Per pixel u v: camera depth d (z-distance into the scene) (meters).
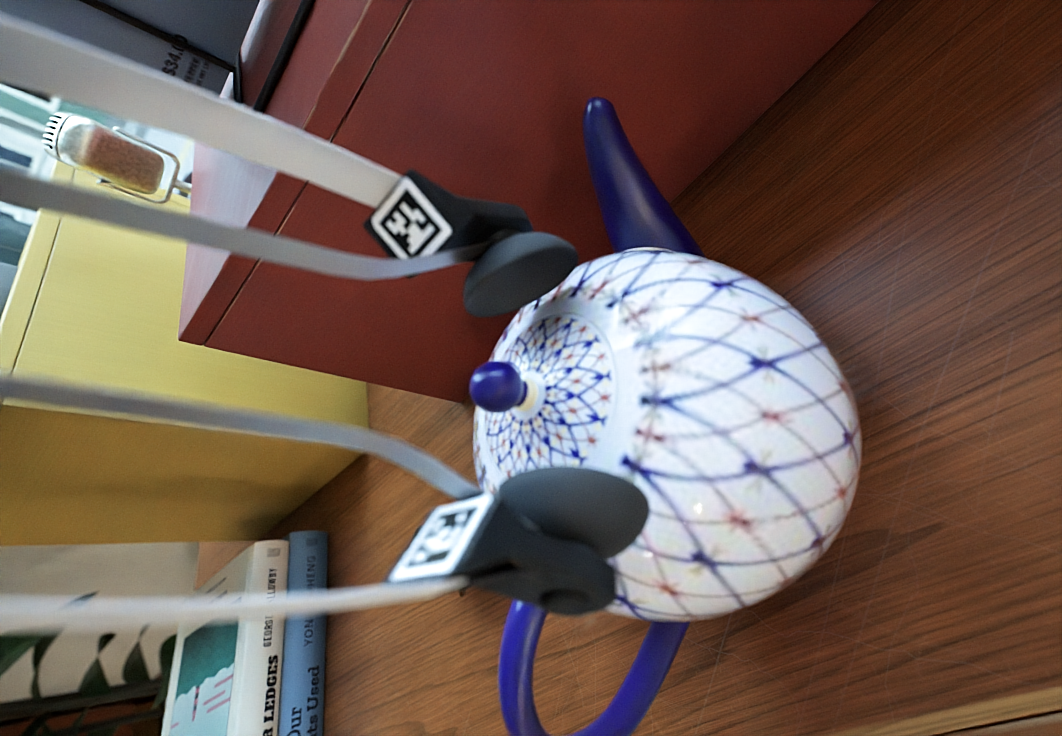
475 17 0.223
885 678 0.208
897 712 0.204
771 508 0.148
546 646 0.318
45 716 1.039
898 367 0.227
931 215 0.234
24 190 0.092
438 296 0.336
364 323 0.336
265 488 0.544
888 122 0.255
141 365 0.427
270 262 0.284
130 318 0.441
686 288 0.162
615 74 0.258
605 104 0.196
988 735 0.188
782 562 0.160
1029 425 0.197
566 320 0.172
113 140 0.405
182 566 1.460
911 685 0.203
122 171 0.415
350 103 0.235
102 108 0.112
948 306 0.221
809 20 0.269
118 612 0.072
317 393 0.517
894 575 0.212
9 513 0.472
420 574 0.102
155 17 0.315
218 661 0.473
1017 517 0.194
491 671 0.344
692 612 0.167
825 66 0.284
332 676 0.468
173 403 0.087
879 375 0.231
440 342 0.371
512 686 0.154
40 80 0.105
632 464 0.147
